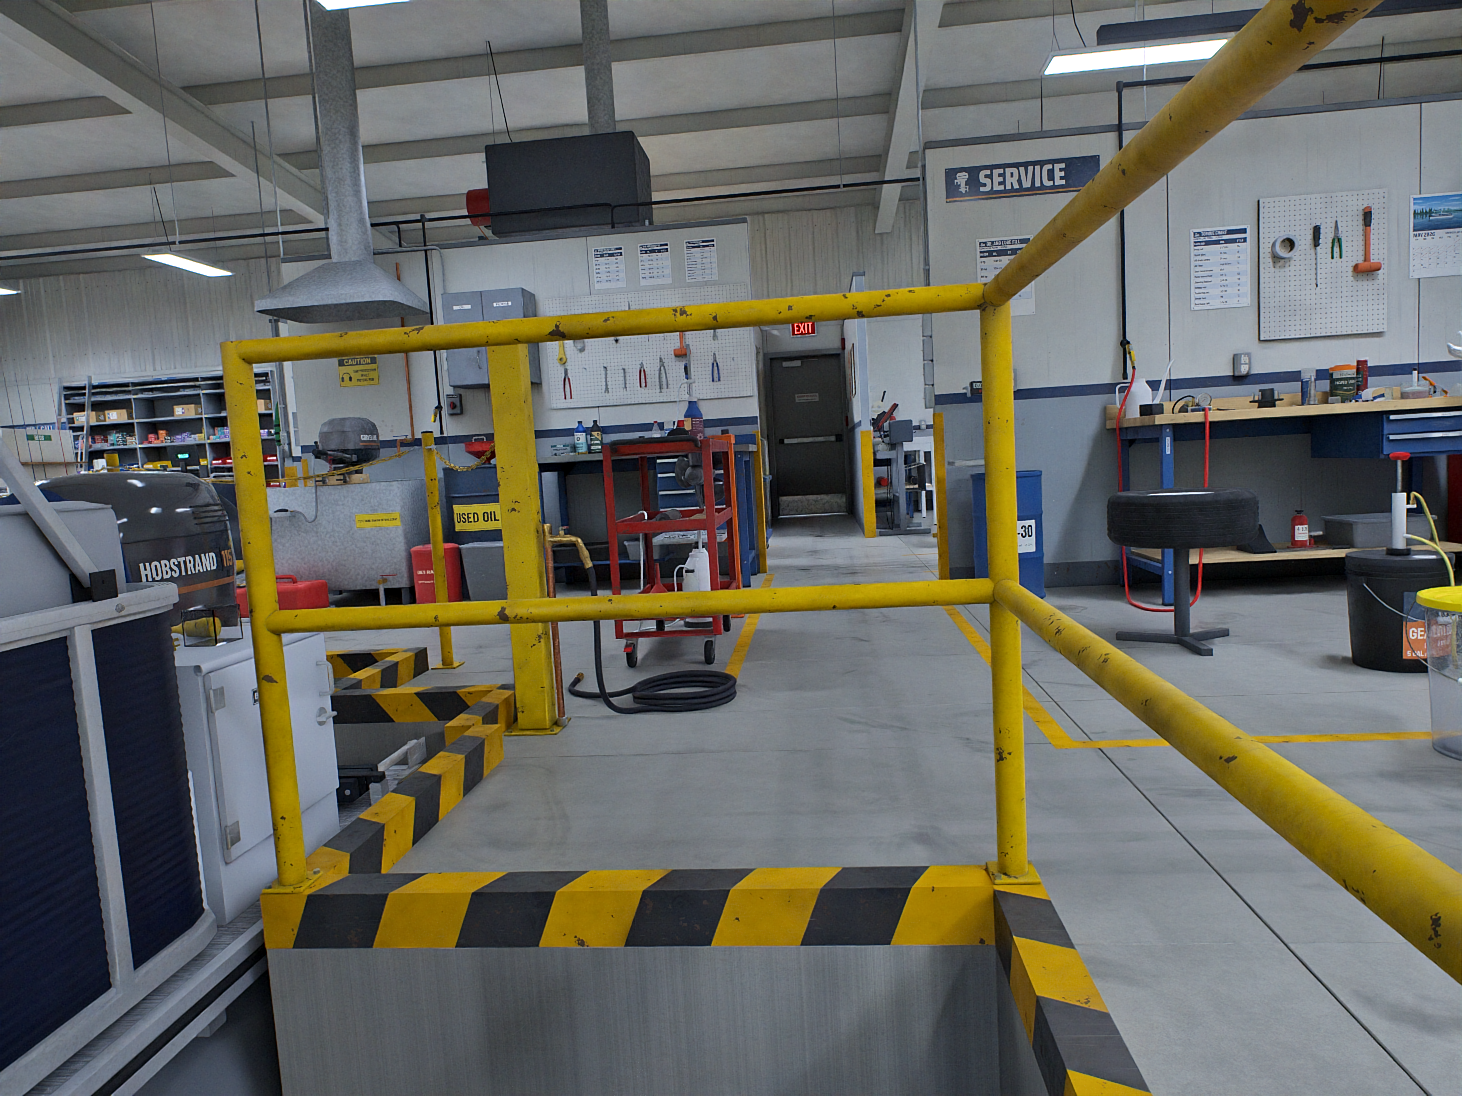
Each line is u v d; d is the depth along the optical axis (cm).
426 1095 167.4
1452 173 479.2
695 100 902.7
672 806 224.8
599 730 293.2
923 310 148.0
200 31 740.1
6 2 641.5
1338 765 225.3
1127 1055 109.5
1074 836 194.2
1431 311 486.6
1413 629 300.0
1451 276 484.0
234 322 1285.0
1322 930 152.6
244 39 753.7
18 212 1092.1
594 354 656.3
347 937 165.8
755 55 824.8
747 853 195.6
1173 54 634.9
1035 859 184.7
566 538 291.8
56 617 135.4
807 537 924.6
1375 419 431.6
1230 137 487.8
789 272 1202.3
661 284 648.0
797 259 1201.5
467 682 372.0
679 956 159.9
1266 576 508.0
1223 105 62.1
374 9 722.9
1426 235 483.0
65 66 695.7
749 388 648.0
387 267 665.9
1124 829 196.2
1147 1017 132.6
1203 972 142.8
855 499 1082.0
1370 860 48.4
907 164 1071.2
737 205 1196.7
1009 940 140.6
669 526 371.9
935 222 506.6
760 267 1207.7
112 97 745.1
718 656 392.4
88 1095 133.1
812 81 874.1
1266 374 497.7
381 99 867.7
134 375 1304.7
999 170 500.4
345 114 628.1
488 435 670.9
